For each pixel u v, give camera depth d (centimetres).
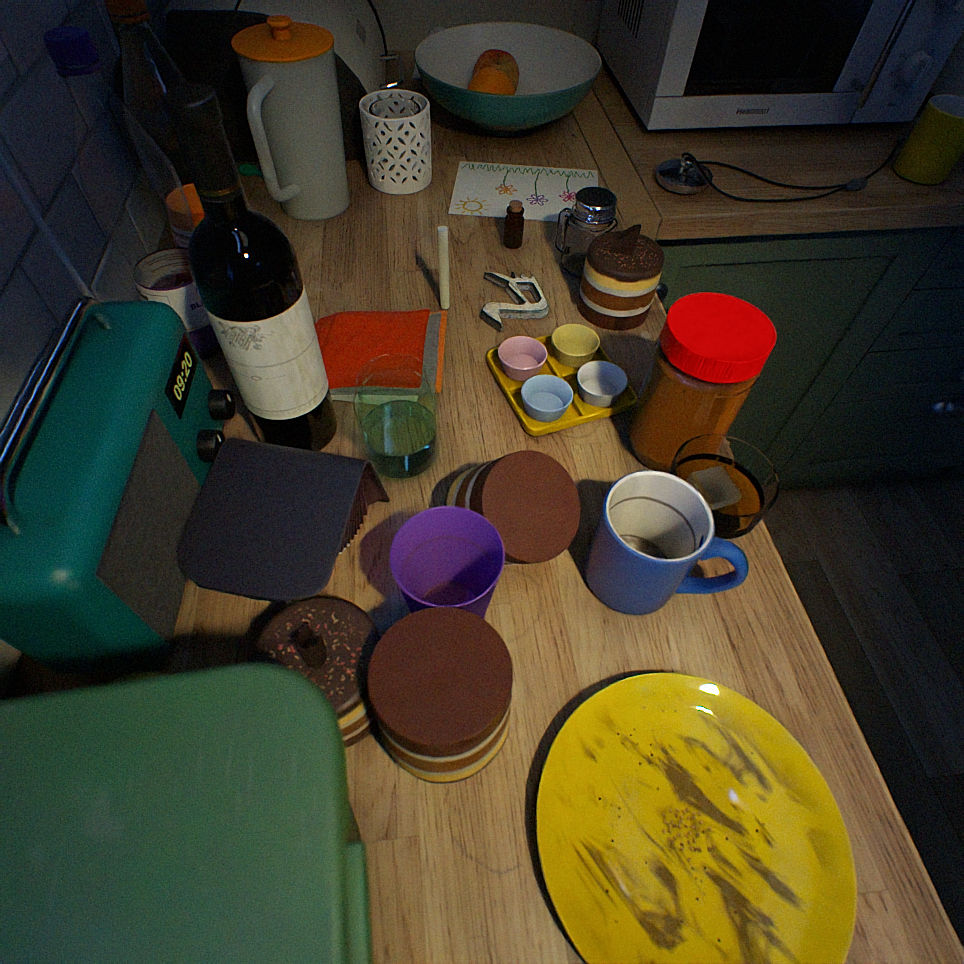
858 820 40.3
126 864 21.1
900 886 38.2
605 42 111.3
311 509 42.4
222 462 44.2
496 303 70.0
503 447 58.7
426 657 35.6
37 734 23.5
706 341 46.1
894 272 101.8
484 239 79.5
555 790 39.6
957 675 139.3
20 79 51.1
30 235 50.5
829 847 38.0
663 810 39.9
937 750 129.4
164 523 43.0
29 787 22.5
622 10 102.1
